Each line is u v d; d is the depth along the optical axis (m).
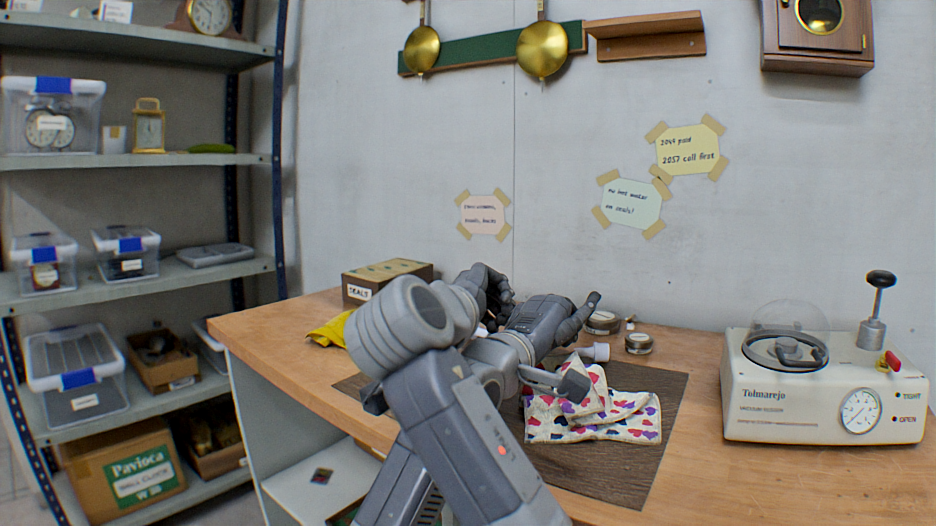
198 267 1.095
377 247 1.158
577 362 0.494
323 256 1.303
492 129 0.941
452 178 1.006
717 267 0.689
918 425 0.265
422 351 0.293
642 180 0.765
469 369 0.310
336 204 1.253
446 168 1.015
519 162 0.907
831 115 0.570
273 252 1.487
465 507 0.242
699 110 0.701
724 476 0.320
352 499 0.726
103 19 0.834
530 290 0.901
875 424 0.288
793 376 0.365
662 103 0.738
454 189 1.004
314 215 1.321
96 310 1.036
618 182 0.789
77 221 0.999
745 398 0.374
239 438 1.174
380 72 1.131
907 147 0.494
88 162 0.782
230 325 0.686
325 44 1.271
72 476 0.653
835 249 0.570
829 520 0.223
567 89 0.841
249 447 0.721
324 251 1.299
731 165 0.673
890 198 0.514
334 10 1.246
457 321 0.347
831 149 0.573
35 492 0.703
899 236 0.503
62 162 0.723
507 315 0.485
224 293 1.468
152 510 0.815
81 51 0.971
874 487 0.237
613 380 0.544
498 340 0.435
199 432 1.053
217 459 1.058
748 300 0.657
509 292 0.495
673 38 0.707
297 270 1.397
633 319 0.720
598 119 0.808
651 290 0.758
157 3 1.189
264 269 1.234
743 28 0.647
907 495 0.208
